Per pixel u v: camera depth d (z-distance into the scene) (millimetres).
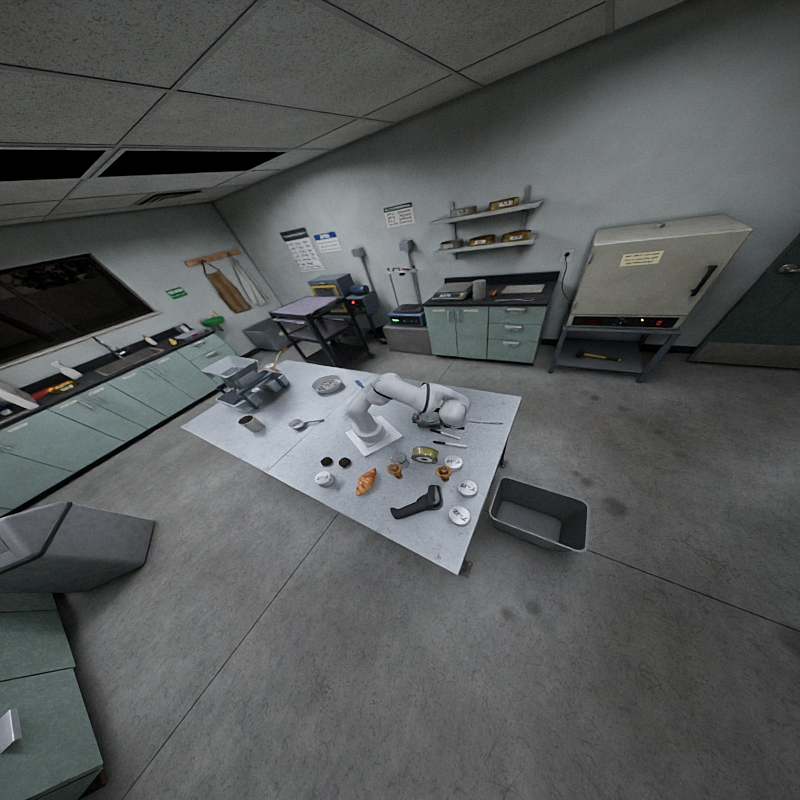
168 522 1860
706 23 1148
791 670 879
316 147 2002
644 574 1148
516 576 1228
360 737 937
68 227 2399
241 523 1740
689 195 1557
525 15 960
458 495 866
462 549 734
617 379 2169
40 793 803
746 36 1134
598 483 1507
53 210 2023
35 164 1203
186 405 3043
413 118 1815
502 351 2462
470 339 2516
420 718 946
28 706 980
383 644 1125
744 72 1197
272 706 1039
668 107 1353
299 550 1521
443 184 2049
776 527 1193
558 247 2052
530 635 1063
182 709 1081
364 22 801
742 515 1253
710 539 1203
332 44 871
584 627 1052
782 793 723
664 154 1477
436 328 2594
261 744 967
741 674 892
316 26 775
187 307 3316
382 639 1139
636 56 1279
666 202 1619
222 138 1423
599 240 1593
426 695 987
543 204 1882
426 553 743
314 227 2893
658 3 1091
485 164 1845
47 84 755
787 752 768
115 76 786
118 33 646
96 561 1426
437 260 2577
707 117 1328
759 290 1640
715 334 1929
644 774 782
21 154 1088
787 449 1460
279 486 1933
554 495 1224
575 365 2244
